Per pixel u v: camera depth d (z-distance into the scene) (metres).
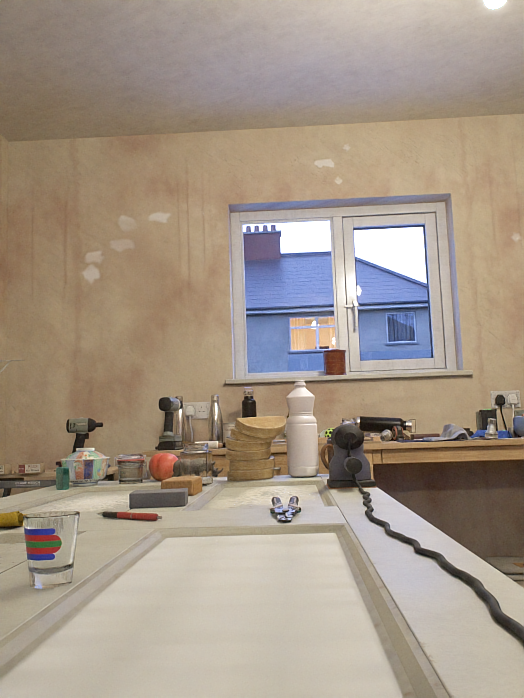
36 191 3.743
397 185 3.649
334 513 1.013
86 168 3.745
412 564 0.623
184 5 2.636
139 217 3.697
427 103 3.504
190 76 3.157
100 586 0.615
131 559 0.737
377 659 0.403
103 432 3.566
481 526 3.419
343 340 3.704
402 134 3.682
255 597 0.562
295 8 2.679
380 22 2.791
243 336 3.736
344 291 3.736
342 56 3.034
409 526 0.858
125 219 3.699
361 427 3.371
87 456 1.763
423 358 3.688
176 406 3.076
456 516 3.430
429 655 0.376
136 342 3.615
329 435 3.072
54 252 3.697
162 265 3.659
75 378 3.608
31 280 3.684
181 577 0.650
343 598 0.549
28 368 3.627
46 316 3.656
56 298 3.665
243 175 3.697
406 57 3.062
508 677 0.341
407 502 3.450
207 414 3.542
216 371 3.576
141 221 3.694
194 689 0.366
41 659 0.425
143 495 1.183
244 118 3.596
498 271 3.568
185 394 3.570
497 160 3.639
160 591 0.596
